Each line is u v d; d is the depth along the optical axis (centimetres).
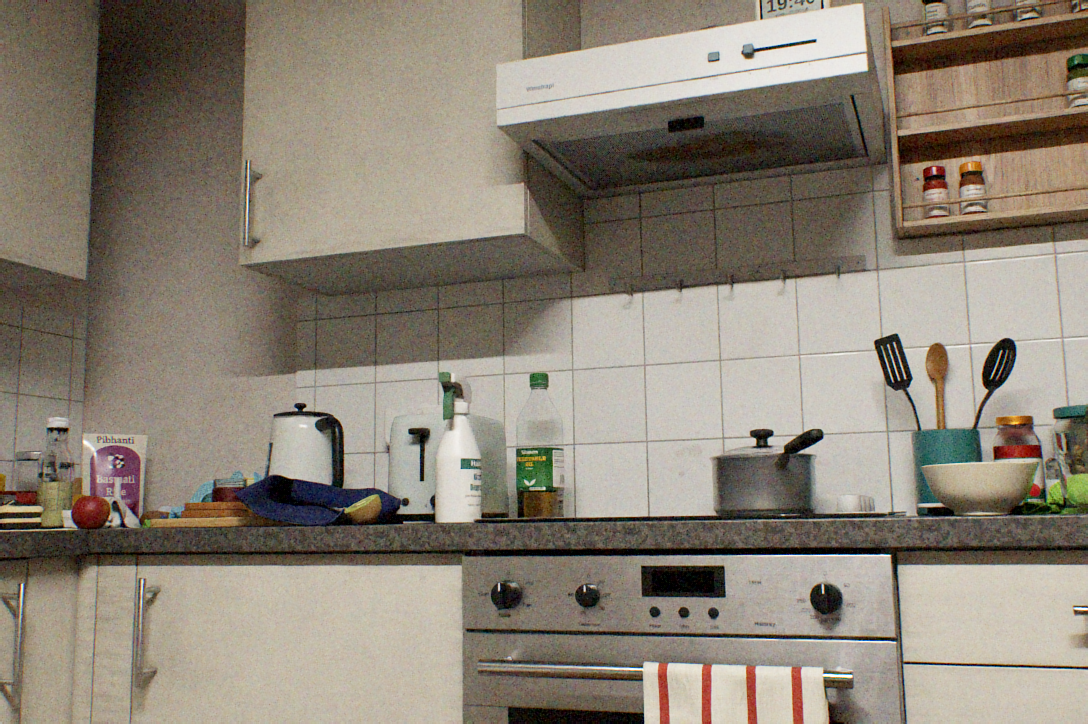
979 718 132.2
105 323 260.5
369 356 233.4
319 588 165.7
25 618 171.1
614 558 148.1
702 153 194.9
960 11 201.3
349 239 201.1
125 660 176.1
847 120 179.9
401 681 159.0
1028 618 131.8
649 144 189.7
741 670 134.4
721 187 211.6
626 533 147.9
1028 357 188.5
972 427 181.1
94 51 226.2
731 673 134.6
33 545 168.4
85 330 260.8
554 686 148.5
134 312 257.9
